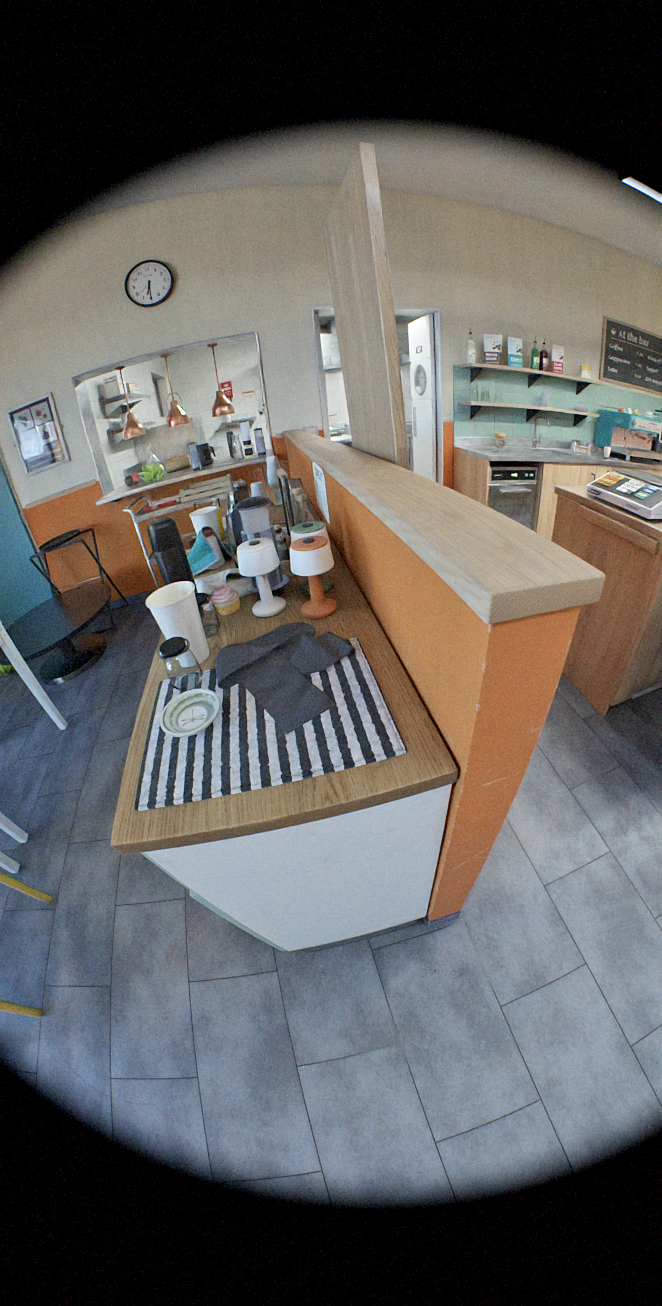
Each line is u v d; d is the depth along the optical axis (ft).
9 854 3.602
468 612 1.095
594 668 5.302
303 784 1.420
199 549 3.063
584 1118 1.572
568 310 7.320
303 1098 1.944
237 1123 1.710
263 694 1.809
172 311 5.511
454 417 8.895
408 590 1.617
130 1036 2.195
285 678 1.890
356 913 2.444
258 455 8.335
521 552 1.058
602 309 7.357
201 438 11.901
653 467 9.102
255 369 15.889
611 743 4.883
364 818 1.515
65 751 5.225
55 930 2.926
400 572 1.668
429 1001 2.654
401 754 1.511
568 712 5.449
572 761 4.731
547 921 3.141
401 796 1.431
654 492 3.785
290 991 2.759
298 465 5.798
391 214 5.148
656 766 4.448
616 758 4.665
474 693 1.183
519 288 6.793
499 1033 2.333
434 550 1.130
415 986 2.782
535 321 7.461
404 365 17.698
